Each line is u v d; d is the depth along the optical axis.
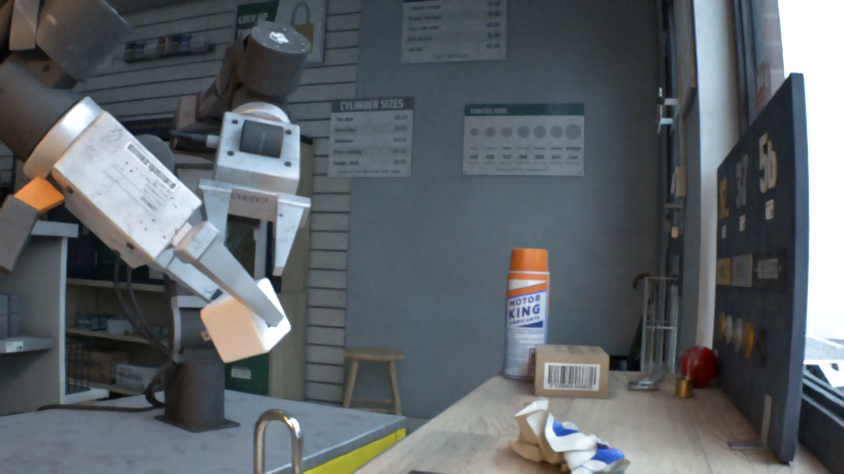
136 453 0.717
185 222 0.420
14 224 0.372
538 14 3.440
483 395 1.133
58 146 0.382
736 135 1.390
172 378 0.888
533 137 3.421
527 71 3.447
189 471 0.674
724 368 1.154
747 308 0.960
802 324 0.670
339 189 3.721
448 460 0.727
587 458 0.640
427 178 3.579
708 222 1.403
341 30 3.768
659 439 0.821
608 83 3.323
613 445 0.796
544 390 1.134
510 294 1.335
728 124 1.396
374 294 3.637
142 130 3.671
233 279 0.424
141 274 3.633
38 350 1.658
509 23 3.484
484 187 3.490
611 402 1.080
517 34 3.469
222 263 0.418
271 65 0.618
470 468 0.697
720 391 1.169
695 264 1.501
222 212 0.534
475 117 3.513
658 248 3.223
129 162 0.402
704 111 1.412
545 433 0.666
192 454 0.739
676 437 0.828
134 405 0.961
